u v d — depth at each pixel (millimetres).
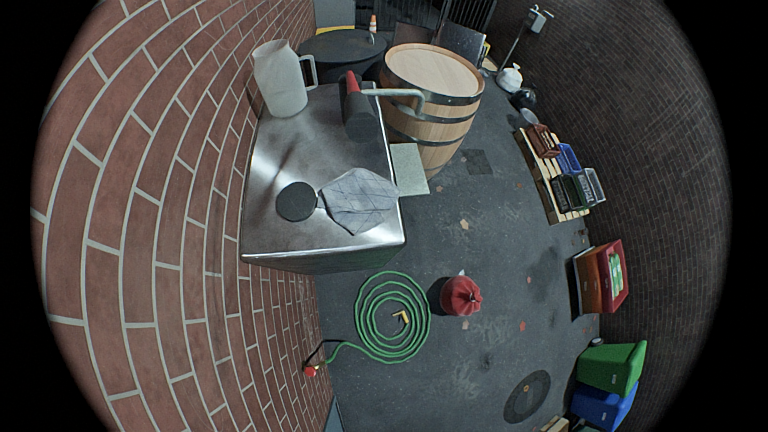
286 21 832
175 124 247
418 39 2017
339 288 1382
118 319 77
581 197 1537
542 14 1302
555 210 1615
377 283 1416
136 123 141
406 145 1103
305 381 714
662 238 576
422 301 1390
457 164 1834
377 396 1096
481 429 943
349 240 531
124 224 132
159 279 193
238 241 509
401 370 1190
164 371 120
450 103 859
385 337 1265
